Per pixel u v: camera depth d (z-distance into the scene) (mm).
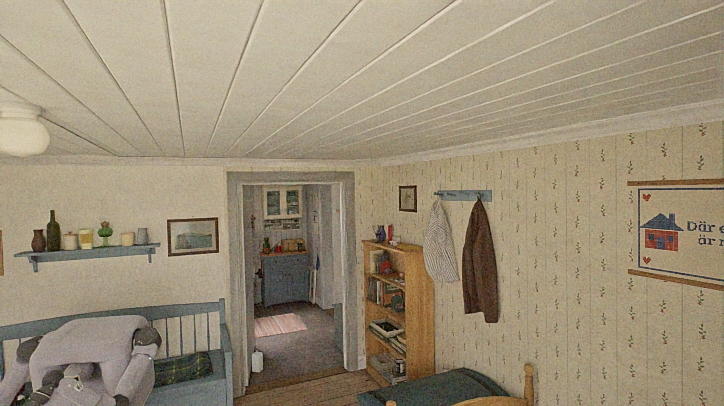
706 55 925
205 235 3323
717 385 1484
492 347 2600
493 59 918
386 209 3949
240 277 3438
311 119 1642
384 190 3977
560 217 2092
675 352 1610
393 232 3827
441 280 2945
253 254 6330
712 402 1500
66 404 1781
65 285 2937
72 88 1089
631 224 1756
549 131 2066
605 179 1860
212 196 3349
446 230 2925
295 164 3622
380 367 3616
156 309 3136
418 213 3396
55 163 2892
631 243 1759
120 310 3035
